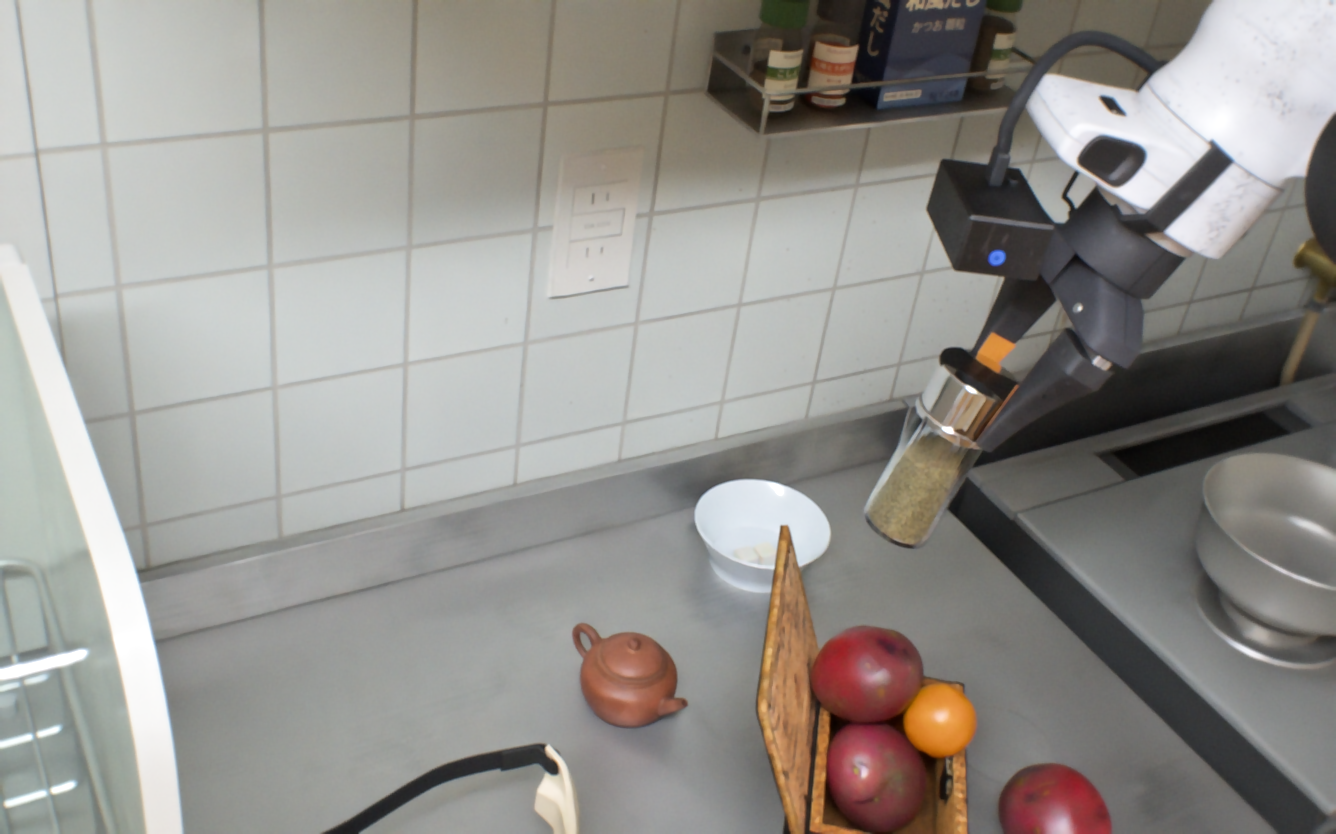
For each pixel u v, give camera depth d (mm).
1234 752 1188
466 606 1174
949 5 1075
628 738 1080
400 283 1047
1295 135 693
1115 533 1362
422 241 1037
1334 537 1311
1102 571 1311
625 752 1069
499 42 979
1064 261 757
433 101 979
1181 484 1444
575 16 997
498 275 1087
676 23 1041
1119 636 1281
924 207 1276
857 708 980
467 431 1157
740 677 1148
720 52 1070
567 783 921
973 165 764
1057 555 1328
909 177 1246
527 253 1089
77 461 638
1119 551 1339
